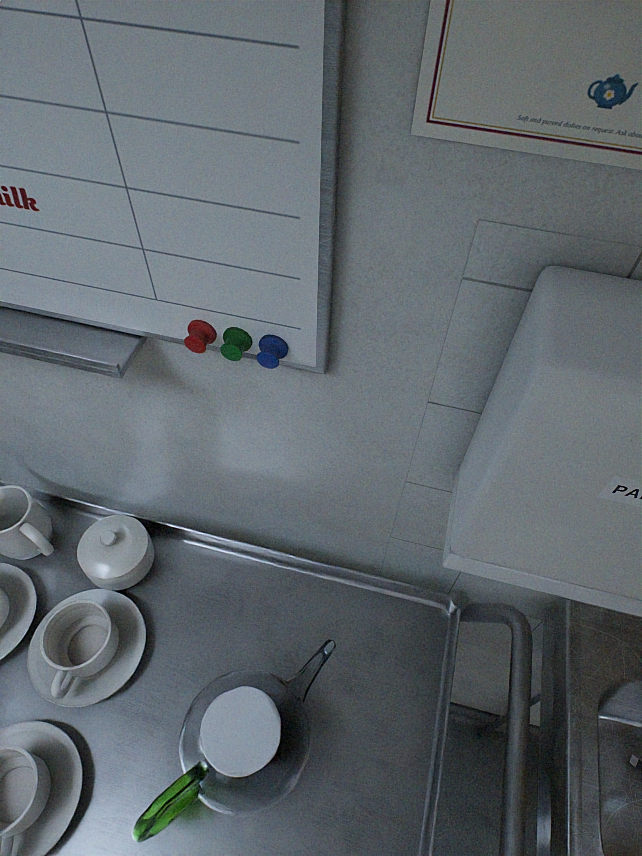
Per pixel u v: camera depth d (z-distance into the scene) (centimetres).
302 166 38.1
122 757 66.8
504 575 55.7
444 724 67.1
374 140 36.9
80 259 50.4
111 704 70.1
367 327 49.9
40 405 75.7
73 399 72.3
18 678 71.6
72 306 55.7
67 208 46.2
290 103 35.1
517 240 39.7
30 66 37.5
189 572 80.4
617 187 35.3
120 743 67.7
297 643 75.0
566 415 36.3
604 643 74.3
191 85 35.7
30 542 77.4
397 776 66.4
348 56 33.4
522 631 69.4
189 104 36.7
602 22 28.9
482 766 141.4
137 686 71.4
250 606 77.8
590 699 70.2
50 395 73.0
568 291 38.1
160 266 48.6
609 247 38.4
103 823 63.0
